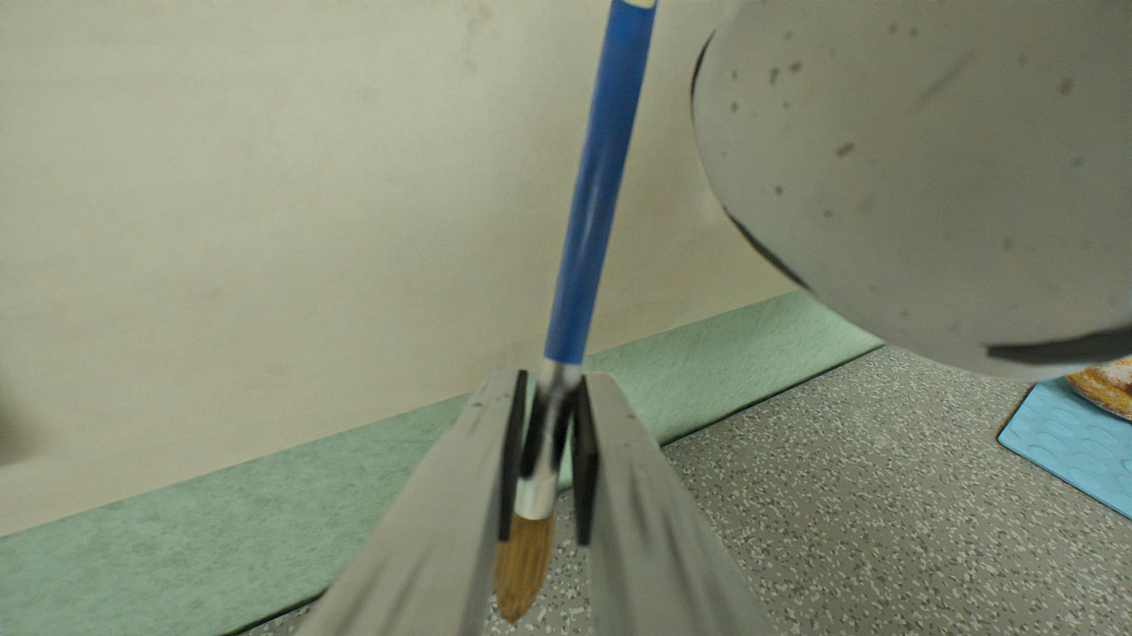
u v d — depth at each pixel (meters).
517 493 0.087
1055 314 0.051
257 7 0.104
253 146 0.117
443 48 0.127
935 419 0.345
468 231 0.160
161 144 0.108
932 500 0.285
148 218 0.114
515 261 0.177
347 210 0.137
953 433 0.334
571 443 0.096
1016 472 0.307
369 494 0.206
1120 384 0.328
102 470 0.142
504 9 0.129
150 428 0.143
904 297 0.056
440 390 0.194
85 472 0.140
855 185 0.053
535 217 0.171
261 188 0.123
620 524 0.050
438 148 0.140
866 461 0.308
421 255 0.157
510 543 0.086
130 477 0.148
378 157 0.133
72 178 0.103
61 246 0.109
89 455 0.138
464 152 0.145
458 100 0.136
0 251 0.104
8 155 0.096
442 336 0.179
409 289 0.161
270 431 0.164
